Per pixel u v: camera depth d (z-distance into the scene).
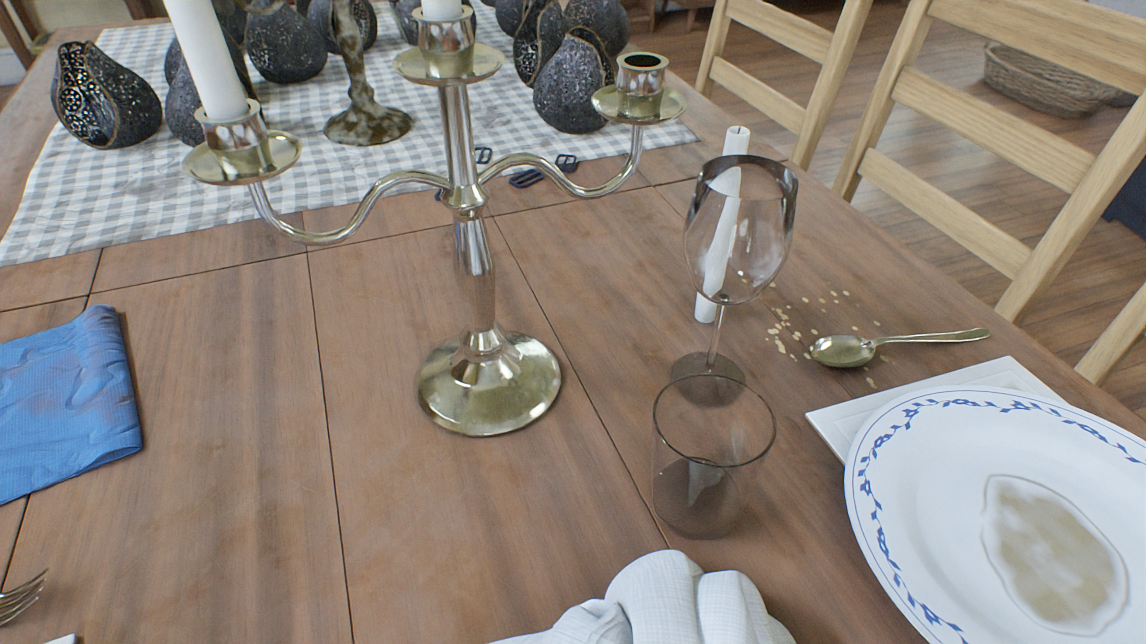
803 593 0.415
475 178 0.422
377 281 0.662
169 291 0.648
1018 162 0.908
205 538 0.443
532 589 0.416
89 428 0.502
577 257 0.695
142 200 0.780
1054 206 2.248
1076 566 0.415
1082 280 1.927
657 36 3.624
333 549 0.437
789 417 0.526
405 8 1.087
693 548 0.438
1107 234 2.115
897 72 1.069
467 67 0.371
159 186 0.806
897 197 1.106
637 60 0.427
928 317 0.622
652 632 0.311
